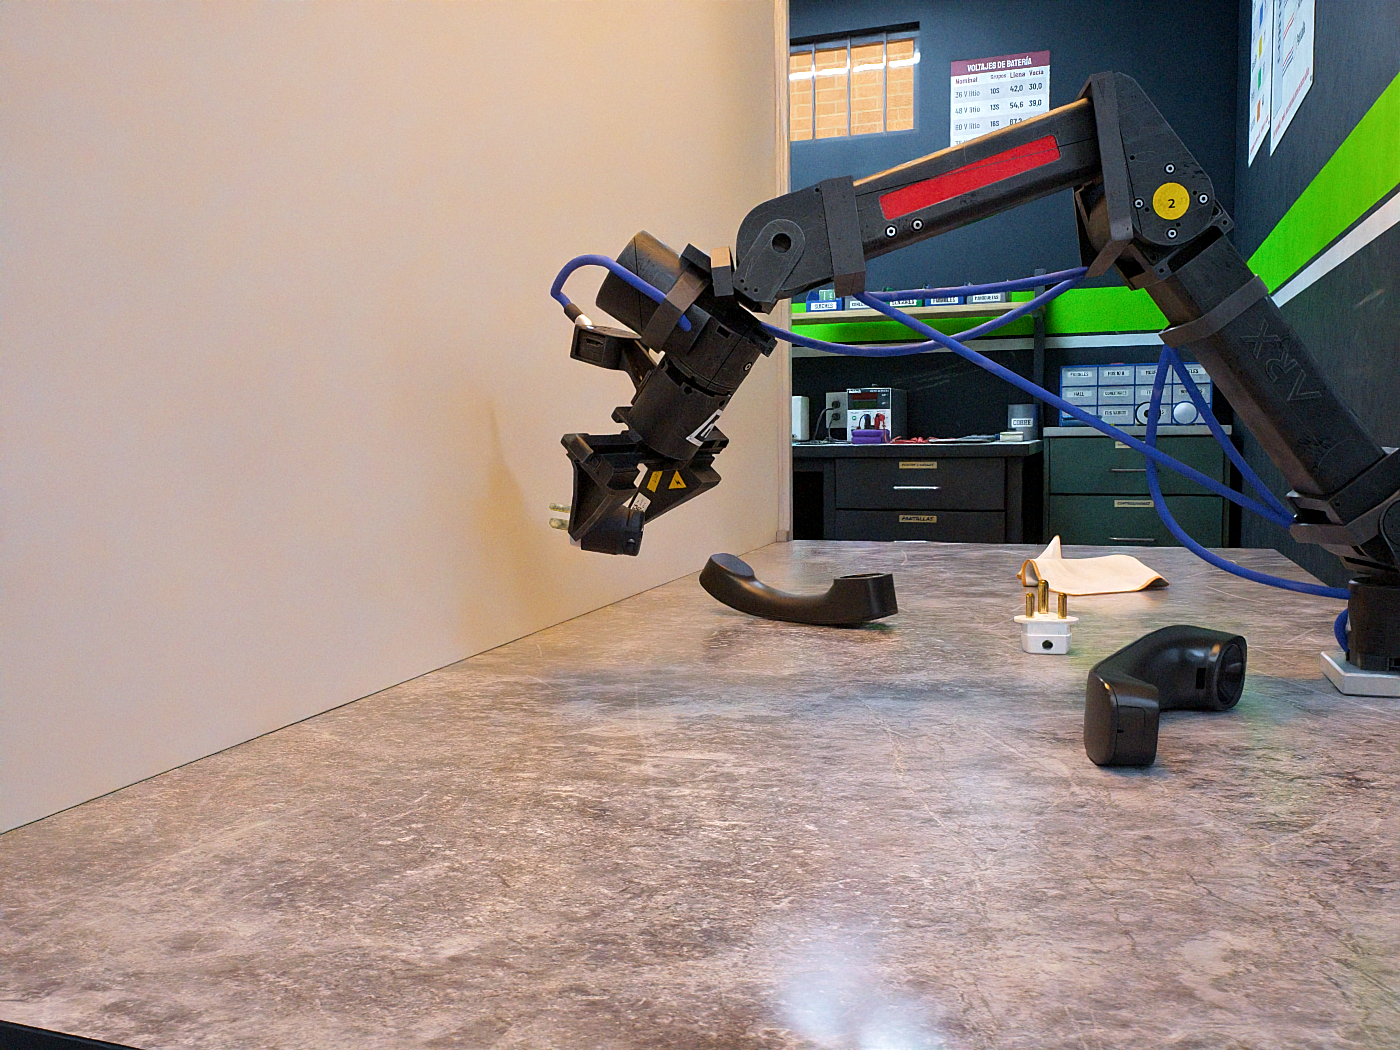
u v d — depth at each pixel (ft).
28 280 1.817
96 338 1.943
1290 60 7.476
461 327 3.069
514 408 3.358
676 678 2.835
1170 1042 1.141
